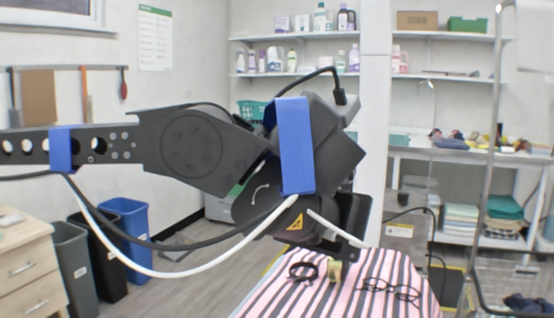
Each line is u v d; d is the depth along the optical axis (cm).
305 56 319.8
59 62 170.4
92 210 24.4
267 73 310.3
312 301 63.9
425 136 278.4
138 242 23.9
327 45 308.6
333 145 24.7
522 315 79.4
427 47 270.4
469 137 270.8
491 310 84.3
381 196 96.5
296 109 23.8
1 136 24.8
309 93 24.3
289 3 314.1
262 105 273.9
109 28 196.7
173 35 265.3
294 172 23.9
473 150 214.8
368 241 101.0
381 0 84.5
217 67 334.6
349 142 24.6
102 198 213.0
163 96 263.6
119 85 218.3
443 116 278.7
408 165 301.1
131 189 239.1
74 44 178.2
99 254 174.4
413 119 290.7
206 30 308.6
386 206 116.7
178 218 296.5
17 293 108.1
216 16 321.4
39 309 117.8
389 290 65.2
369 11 86.6
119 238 186.7
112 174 220.4
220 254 257.2
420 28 247.8
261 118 280.7
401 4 272.1
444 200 292.9
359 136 95.6
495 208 220.0
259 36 305.5
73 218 186.8
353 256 31.0
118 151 25.5
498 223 220.4
